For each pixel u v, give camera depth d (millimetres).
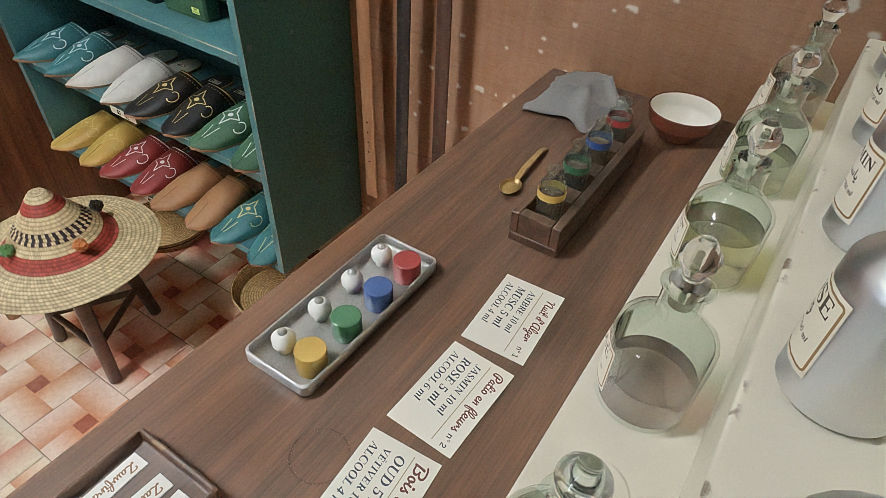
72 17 1683
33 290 1315
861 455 310
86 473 447
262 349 550
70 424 1483
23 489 451
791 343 328
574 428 411
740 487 294
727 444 311
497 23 1089
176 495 446
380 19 1234
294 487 459
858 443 315
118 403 1531
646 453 399
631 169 801
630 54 984
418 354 558
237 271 1896
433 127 1234
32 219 1324
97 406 1523
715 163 664
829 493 195
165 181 1627
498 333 579
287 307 594
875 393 291
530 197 679
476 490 464
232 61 1107
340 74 1321
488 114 1210
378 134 1423
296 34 1166
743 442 312
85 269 1360
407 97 1229
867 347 281
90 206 1451
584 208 685
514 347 567
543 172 787
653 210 737
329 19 1225
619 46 987
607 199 749
